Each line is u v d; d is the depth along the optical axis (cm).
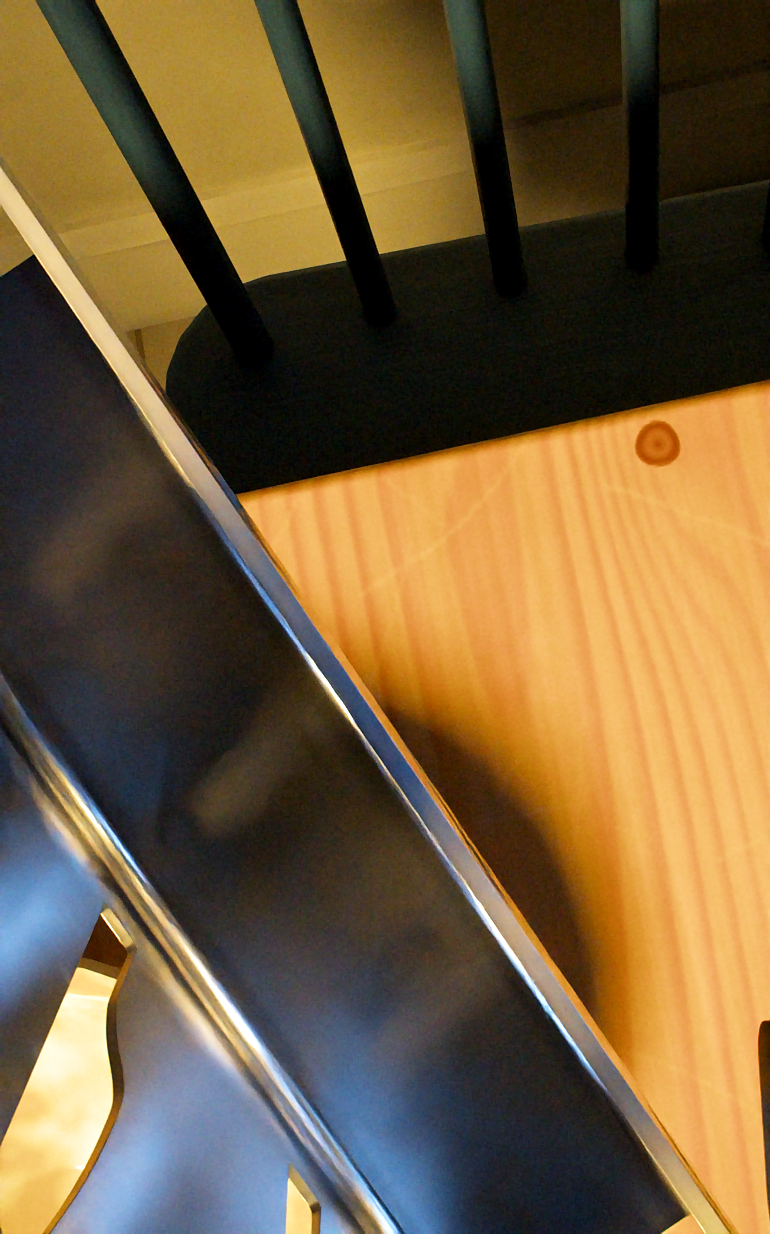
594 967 35.8
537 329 69.0
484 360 69.0
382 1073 22.1
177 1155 17.2
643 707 36.7
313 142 59.5
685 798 36.2
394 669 37.5
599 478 37.8
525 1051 22.2
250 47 91.8
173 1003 20.4
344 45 93.3
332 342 70.0
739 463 37.5
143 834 21.7
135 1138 16.4
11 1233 35.5
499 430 68.4
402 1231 22.3
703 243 68.9
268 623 21.6
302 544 38.4
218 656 21.6
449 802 36.8
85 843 21.2
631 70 58.8
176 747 21.7
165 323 120.0
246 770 21.7
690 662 36.8
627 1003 35.5
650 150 62.6
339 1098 22.1
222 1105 19.7
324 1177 21.8
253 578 21.5
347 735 21.8
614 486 37.8
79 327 21.2
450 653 37.5
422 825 21.9
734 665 36.7
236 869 21.8
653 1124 11.0
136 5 86.2
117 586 21.5
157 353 119.7
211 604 21.5
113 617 21.5
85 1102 35.0
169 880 21.8
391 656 37.6
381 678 37.5
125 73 54.4
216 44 90.9
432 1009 22.1
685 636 36.9
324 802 21.8
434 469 38.3
